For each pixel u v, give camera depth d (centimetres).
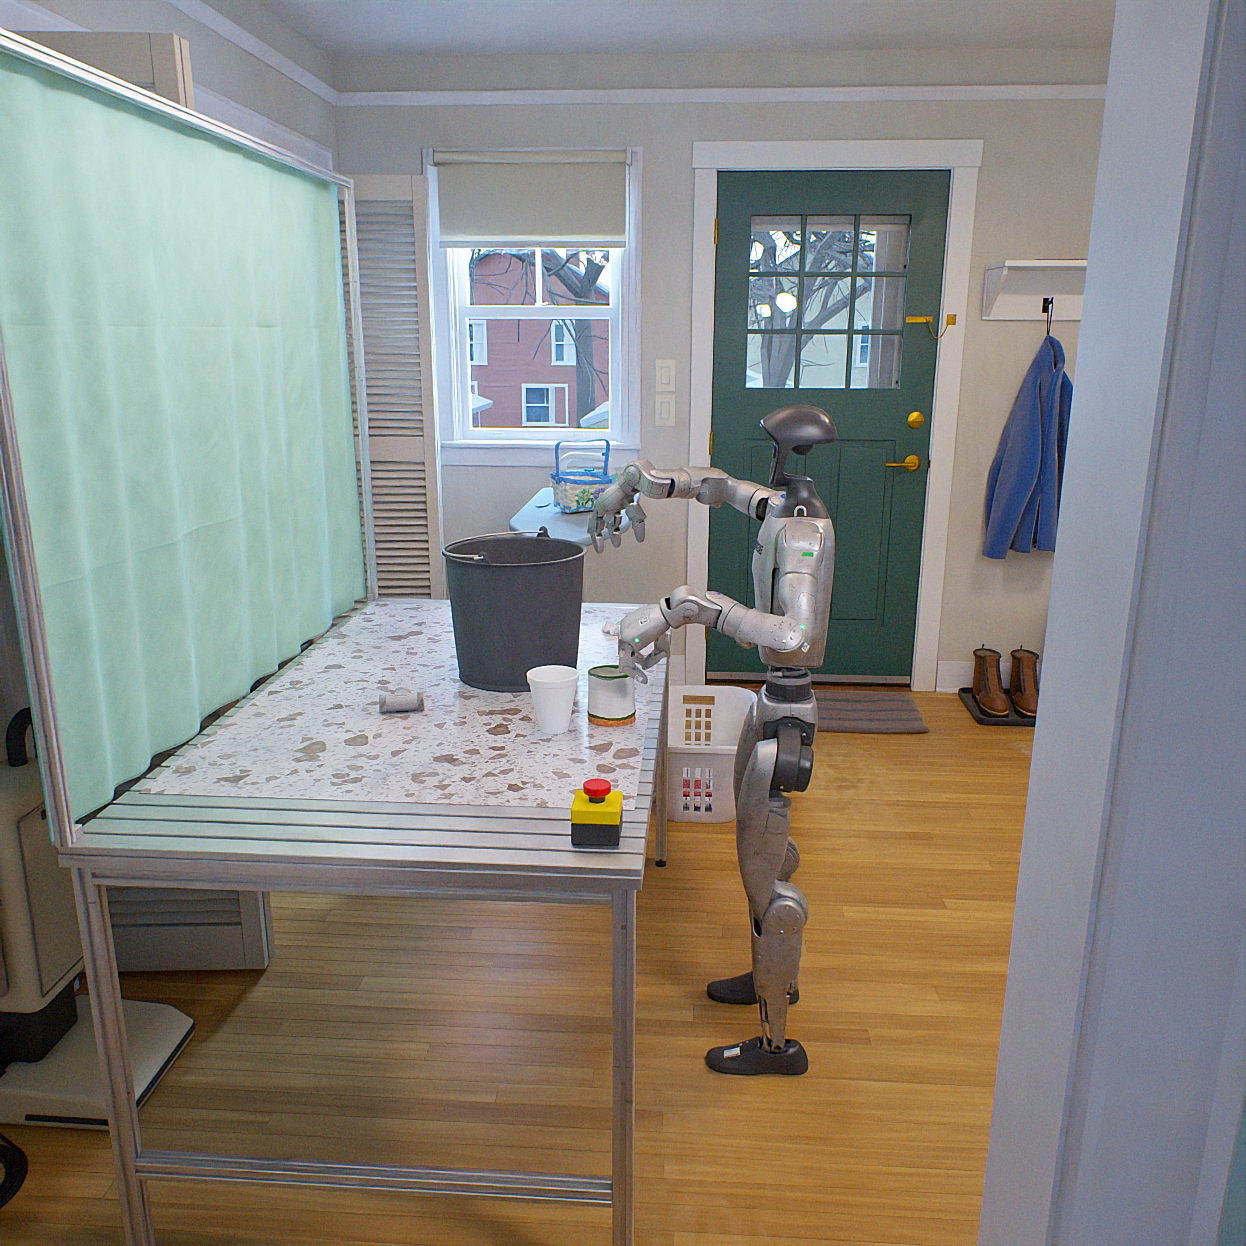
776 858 203.6
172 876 151.3
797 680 205.6
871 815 333.4
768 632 177.9
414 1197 185.7
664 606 183.2
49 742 145.2
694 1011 236.9
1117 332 56.5
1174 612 53.1
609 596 448.3
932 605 438.6
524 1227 179.6
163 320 178.8
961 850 311.2
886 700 434.7
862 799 344.8
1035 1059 67.3
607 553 443.5
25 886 195.1
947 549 433.8
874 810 336.9
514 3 334.6
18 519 137.0
